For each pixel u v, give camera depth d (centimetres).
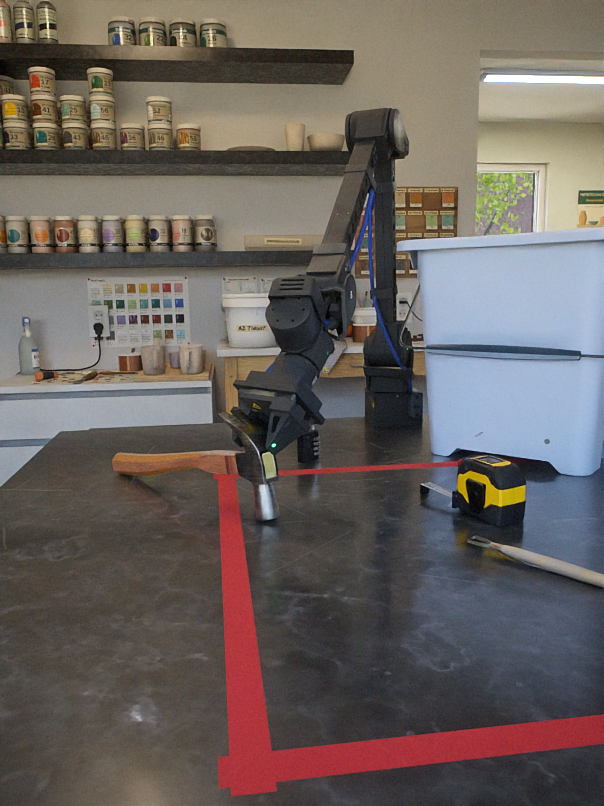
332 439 119.1
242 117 274.2
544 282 90.0
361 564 64.9
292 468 100.2
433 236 289.5
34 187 270.0
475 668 46.9
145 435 125.0
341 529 74.5
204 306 285.3
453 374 101.6
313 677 46.2
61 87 264.9
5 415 234.6
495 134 552.3
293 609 56.0
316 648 49.9
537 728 40.4
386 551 68.0
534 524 75.0
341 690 44.6
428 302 101.4
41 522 78.4
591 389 90.1
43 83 241.5
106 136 246.8
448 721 41.2
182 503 84.5
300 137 256.8
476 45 279.5
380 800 35.0
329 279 85.3
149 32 251.2
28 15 237.8
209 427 131.4
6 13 236.9
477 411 100.5
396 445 113.7
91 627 53.6
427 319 102.3
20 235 249.4
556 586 59.5
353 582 61.0
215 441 119.1
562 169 563.2
